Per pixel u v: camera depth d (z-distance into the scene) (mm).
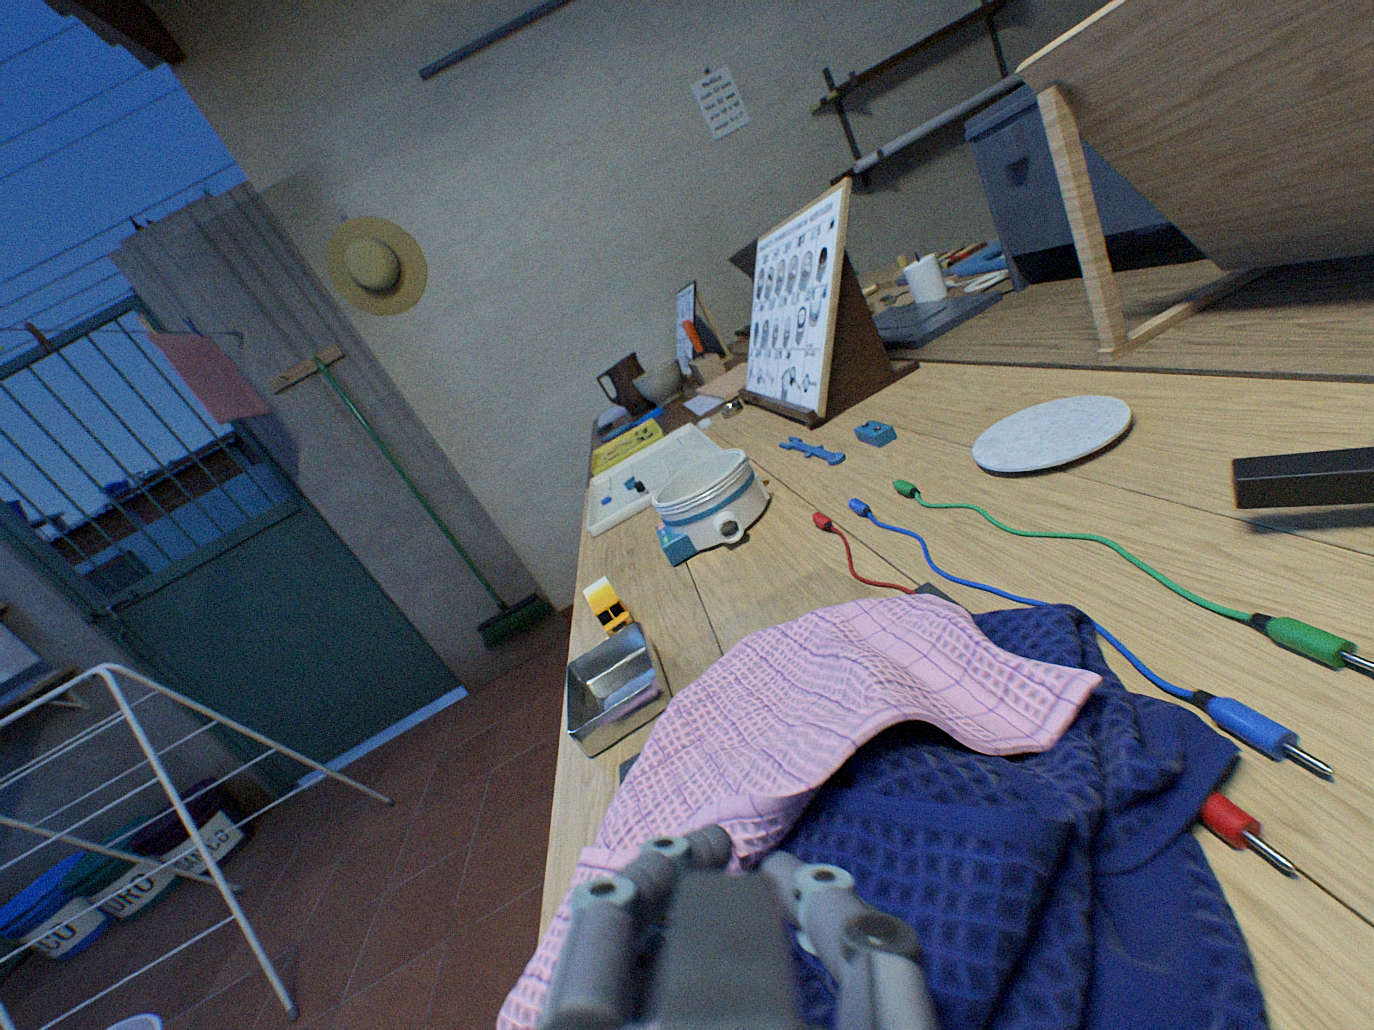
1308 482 273
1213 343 495
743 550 595
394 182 2066
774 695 371
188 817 1447
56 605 2217
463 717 2459
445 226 2132
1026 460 455
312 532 2371
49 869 2484
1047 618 286
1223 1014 157
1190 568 305
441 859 1705
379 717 2639
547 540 2523
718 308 2401
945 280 1327
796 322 916
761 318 1117
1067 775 216
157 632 2357
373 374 2217
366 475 2309
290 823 2388
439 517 2408
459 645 2573
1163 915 186
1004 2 2197
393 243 2104
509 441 2381
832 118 2291
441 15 1965
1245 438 372
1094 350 600
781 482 718
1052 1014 162
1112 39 420
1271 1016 161
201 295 2044
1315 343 424
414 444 2313
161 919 2215
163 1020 1686
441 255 2155
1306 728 217
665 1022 52
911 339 944
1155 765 206
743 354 1928
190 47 1862
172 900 2307
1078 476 426
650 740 370
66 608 2227
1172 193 524
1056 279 895
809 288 861
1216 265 580
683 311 2123
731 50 2160
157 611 2336
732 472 616
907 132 2360
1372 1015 153
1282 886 183
